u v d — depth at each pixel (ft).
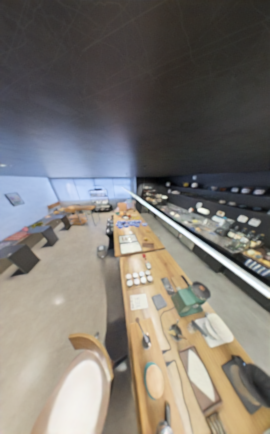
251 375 1.449
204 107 0.520
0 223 7.406
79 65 0.325
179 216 9.259
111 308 4.282
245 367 1.440
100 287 5.122
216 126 0.708
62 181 13.865
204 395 1.519
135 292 2.928
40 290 5.003
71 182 14.177
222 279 5.483
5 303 4.484
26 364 2.993
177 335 2.033
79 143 1.017
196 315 2.424
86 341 2.224
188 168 3.429
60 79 0.370
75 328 3.712
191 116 0.593
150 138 0.906
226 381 1.631
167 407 1.237
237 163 2.405
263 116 0.599
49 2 0.210
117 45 0.277
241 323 3.808
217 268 5.567
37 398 2.525
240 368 1.543
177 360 1.823
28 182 10.345
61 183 13.971
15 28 0.245
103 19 0.232
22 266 5.612
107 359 1.890
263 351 3.187
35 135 0.828
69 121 0.635
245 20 0.235
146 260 4.084
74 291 4.947
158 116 0.591
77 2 0.210
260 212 4.494
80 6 0.215
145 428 1.238
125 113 0.562
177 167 3.119
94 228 11.368
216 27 0.246
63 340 3.436
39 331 3.645
